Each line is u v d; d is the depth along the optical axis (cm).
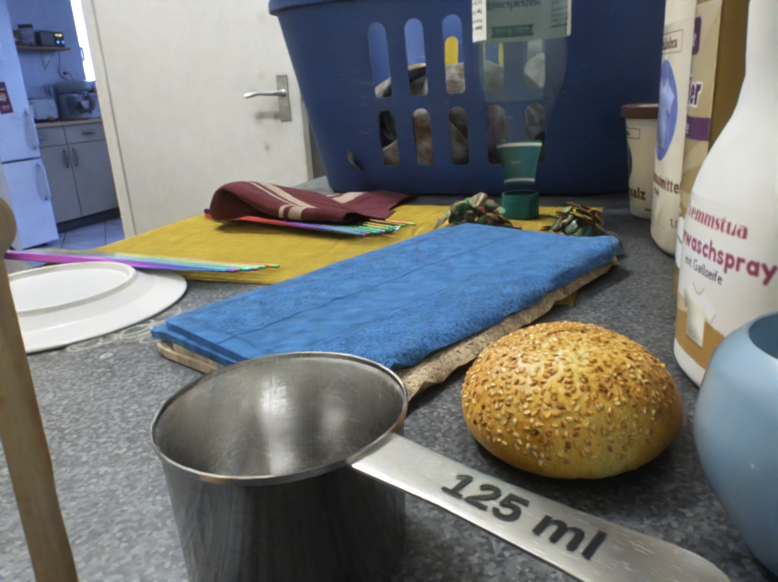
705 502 18.4
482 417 20.4
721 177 22.5
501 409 19.8
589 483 19.5
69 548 11.9
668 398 20.0
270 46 207.1
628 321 31.9
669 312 32.7
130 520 19.2
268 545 14.1
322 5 65.6
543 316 33.3
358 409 19.4
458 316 29.6
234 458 19.5
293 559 14.3
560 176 65.1
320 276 37.3
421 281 35.1
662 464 20.2
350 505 14.5
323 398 19.9
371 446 14.3
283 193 59.7
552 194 66.4
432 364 26.5
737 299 21.6
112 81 238.0
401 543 16.8
